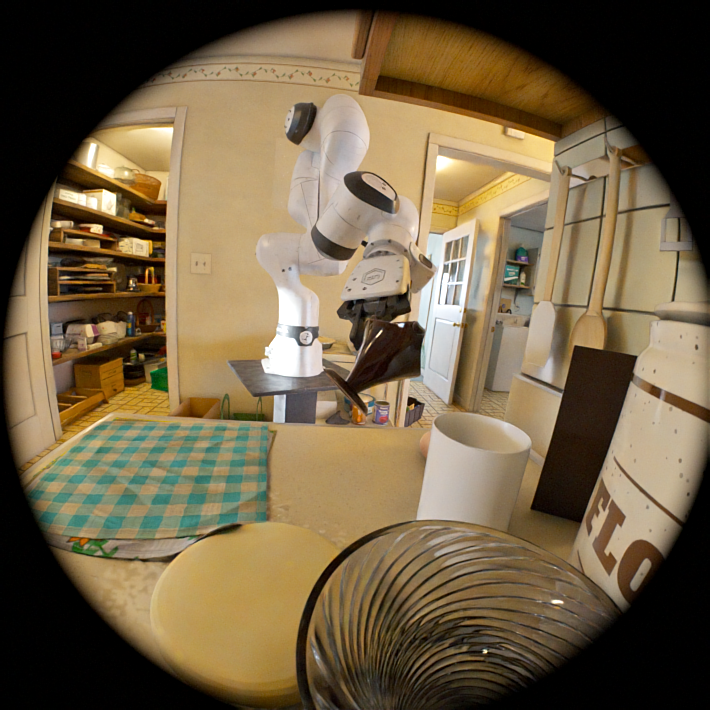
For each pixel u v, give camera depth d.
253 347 1.860
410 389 4.056
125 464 0.302
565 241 0.396
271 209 1.692
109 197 2.371
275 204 1.688
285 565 0.191
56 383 2.335
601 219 0.337
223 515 0.254
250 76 1.496
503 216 2.896
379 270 0.482
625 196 0.297
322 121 0.635
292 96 1.555
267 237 0.808
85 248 2.132
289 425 0.457
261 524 0.229
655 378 0.106
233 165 1.609
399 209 0.560
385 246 0.515
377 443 0.427
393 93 0.359
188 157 1.566
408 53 0.303
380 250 0.501
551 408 0.400
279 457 0.367
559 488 0.290
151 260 3.183
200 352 1.828
